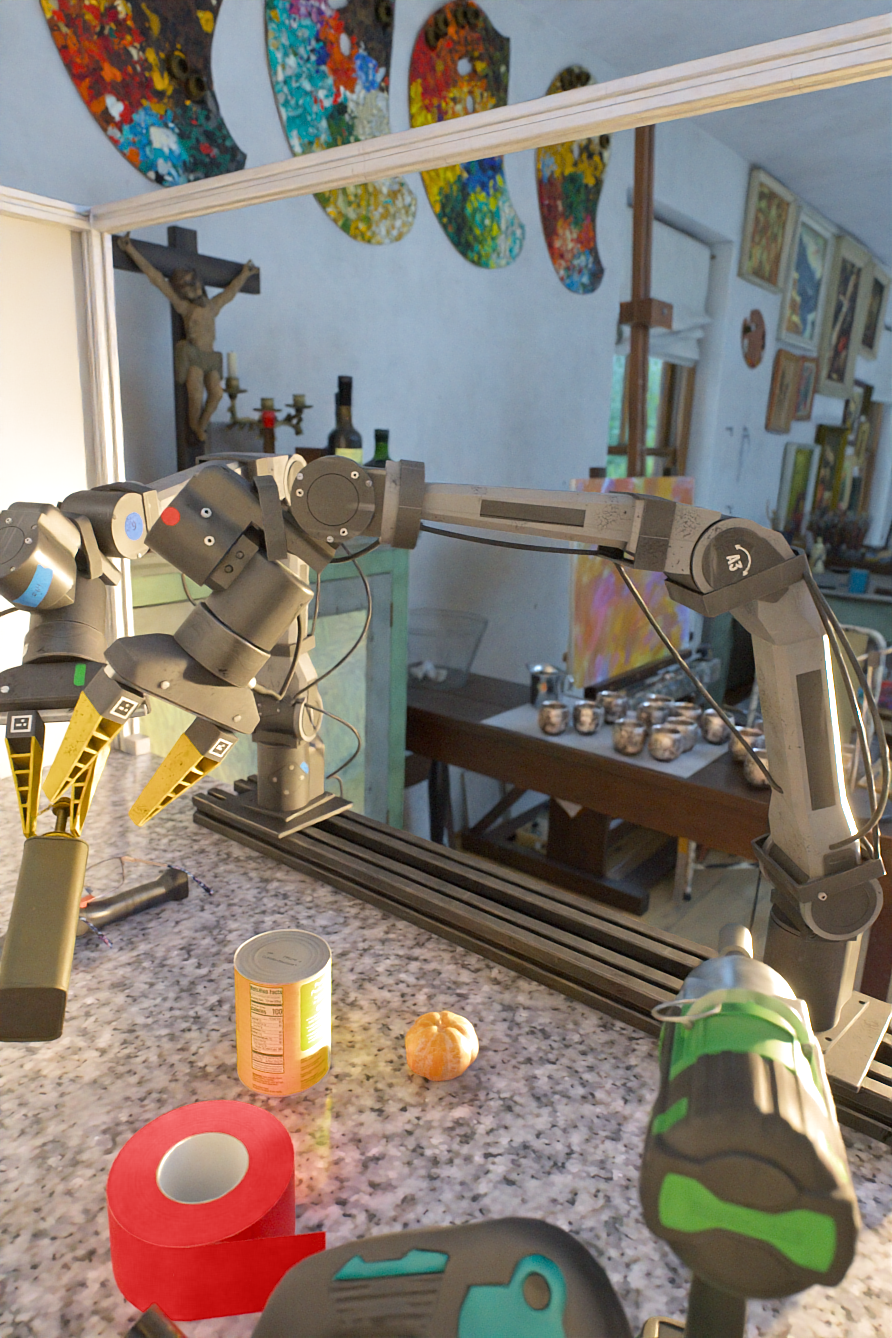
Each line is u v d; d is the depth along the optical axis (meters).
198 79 1.846
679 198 3.625
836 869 0.653
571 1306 0.325
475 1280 0.345
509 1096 0.688
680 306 3.938
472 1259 0.348
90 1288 0.522
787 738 0.646
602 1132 0.656
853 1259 0.297
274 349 2.148
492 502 0.582
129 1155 0.552
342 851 1.011
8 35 1.563
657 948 0.828
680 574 0.617
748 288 4.360
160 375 1.919
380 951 0.878
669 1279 0.541
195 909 0.943
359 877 0.965
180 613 1.624
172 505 0.558
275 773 1.067
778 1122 0.309
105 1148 0.625
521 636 3.286
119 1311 0.509
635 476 2.751
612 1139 0.649
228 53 1.905
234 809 1.088
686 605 0.636
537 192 2.863
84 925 0.869
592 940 0.875
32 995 0.530
